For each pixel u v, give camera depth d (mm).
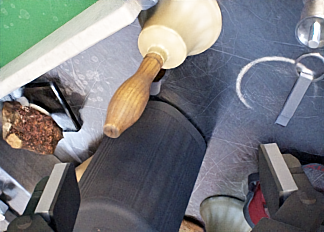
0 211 610
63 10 361
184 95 482
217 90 462
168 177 447
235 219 569
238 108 470
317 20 321
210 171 555
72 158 635
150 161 440
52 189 171
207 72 451
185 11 381
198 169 496
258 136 488
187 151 482
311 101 433
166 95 491
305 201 143
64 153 633
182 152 476
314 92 425
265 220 131
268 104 453
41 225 149
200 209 606
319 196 146
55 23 371
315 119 446
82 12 354
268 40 403
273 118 463
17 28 384
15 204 624
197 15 386
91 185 429
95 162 467
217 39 420
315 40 308
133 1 275
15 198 612
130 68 481
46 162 628
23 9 370
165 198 434
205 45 417
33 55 348
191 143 492
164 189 437
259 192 484
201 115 494
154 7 389
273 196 164
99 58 486
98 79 509
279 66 418
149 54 363
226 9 396
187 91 477
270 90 440
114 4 289
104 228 425
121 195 405
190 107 492
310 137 464
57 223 162
